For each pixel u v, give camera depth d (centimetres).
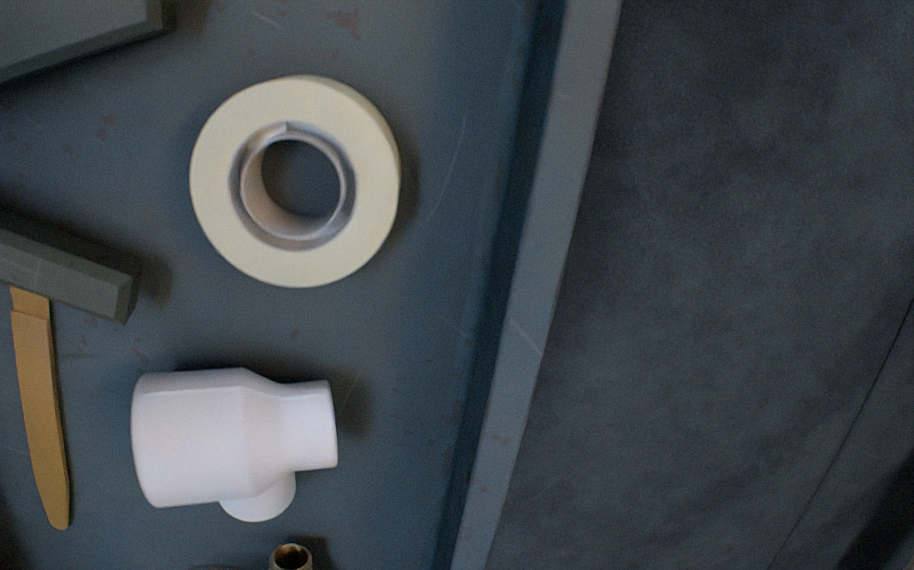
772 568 153.0
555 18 12.4
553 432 124.1
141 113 15.2
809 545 149.9
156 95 15.0
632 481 132.0
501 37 14.9
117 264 15.5
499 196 16.6
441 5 14.4
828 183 101.8
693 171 100.1
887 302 114.5
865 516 146.8
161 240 16.9
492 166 16.4
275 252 15.2
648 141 97.5
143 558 23.1
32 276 14.4
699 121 96.1
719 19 88.3
